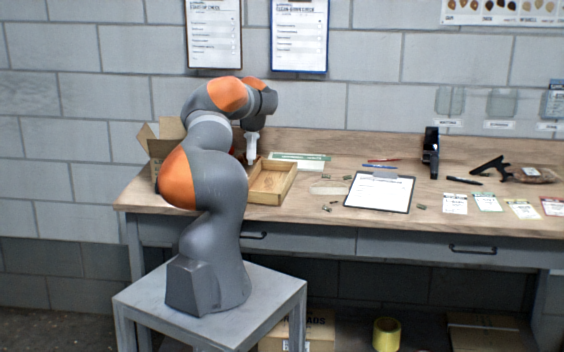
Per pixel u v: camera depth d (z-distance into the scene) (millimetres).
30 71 2744
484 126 2567
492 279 2840
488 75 2488
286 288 1913
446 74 2508
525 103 2511
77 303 3211
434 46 2472
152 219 2287
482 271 2831
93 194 2945
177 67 2645
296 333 1993
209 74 2639
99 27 2623
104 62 2680
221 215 1736
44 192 2977
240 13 2496
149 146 2324
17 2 2628
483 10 2391
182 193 1689
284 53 2534
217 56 2576
